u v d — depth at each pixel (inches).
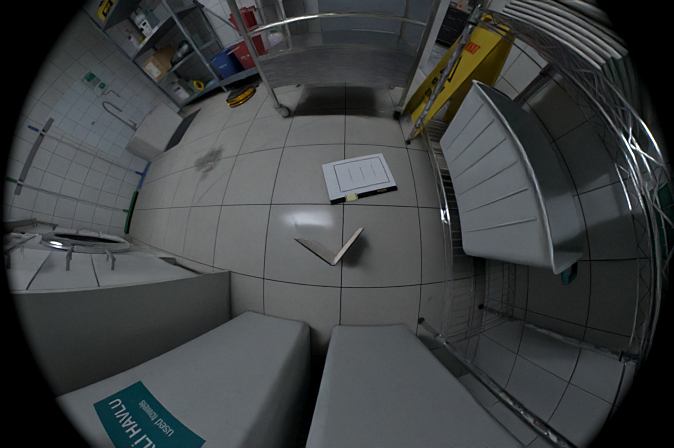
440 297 15.93
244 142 24.21
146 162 29.67
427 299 16.05
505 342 8.28
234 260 18.51
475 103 7.03
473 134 8.51
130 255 8.69
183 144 27.83
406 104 21.36
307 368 12.24
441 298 15.88
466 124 8.96
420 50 9.32
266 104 27.37
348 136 22.74
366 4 13.01
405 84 15.16
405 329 13.92
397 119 23.30
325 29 21.18
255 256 18.56
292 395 6.56
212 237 19.57
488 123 6.40
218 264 18.42
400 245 18.09
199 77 28.88
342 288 17.17
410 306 16.02
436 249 17.63
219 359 6.22
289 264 18.15
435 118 23.91
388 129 22.96
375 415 3.70
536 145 6.16
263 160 22.49
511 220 5.84
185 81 24.32
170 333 6.29
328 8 14.61
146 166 28.29
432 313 15.46
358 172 20.53
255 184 21.37
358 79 15.87
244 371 6.02
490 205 7.87
